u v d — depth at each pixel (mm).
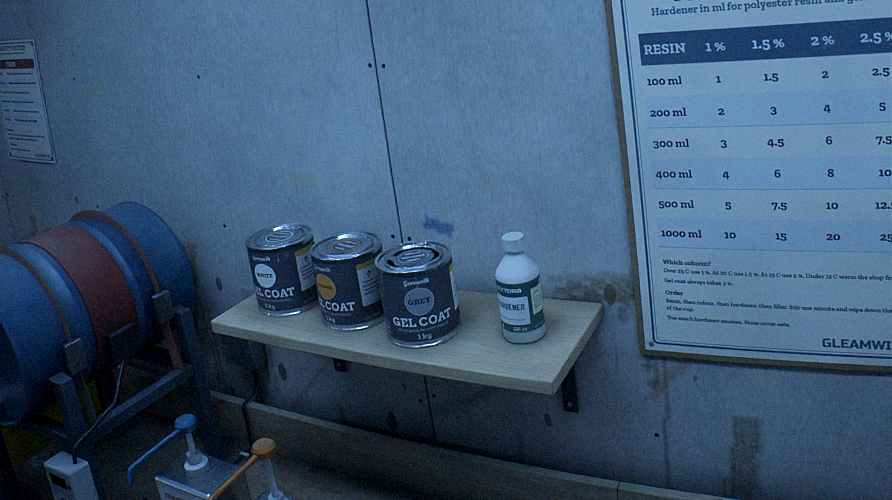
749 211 958
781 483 986
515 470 1121
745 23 933
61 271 1167
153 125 1446
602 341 1081
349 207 1253
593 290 1077
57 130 1600
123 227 1300
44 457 1370
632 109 1011
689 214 994
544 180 1089
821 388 948
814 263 929
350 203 1251
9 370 1066
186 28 1368
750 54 935
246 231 1370
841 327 921
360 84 1209
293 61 1264
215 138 1372
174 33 1385
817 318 934
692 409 1032
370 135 1214
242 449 1380
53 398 1099
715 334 997
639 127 1010
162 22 1396
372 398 1293
